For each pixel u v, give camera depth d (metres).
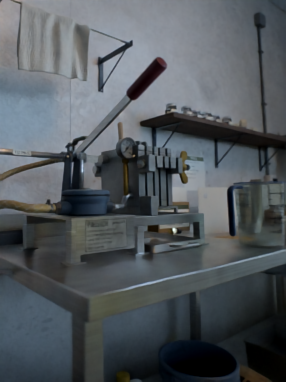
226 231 1.279
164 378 0.986
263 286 2.115
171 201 0.951
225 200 1.290
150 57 1.604
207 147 1.841
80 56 1.103
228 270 0.684
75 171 0.889
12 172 0.973
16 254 0.810
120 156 0.884
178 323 1.587
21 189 1.142
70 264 0.670
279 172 2.368
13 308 1.093
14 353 1.082
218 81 1.959
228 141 1.978
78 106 1.318
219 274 0.663
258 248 0.878
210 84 1.905
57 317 1.191
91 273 0.606
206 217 1.254
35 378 1.119
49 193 1.208
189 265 0.673
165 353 1.123
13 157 1.132
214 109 1.911
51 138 1.230
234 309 1.891
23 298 1.117
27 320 1.119
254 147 2.167
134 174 0.892
